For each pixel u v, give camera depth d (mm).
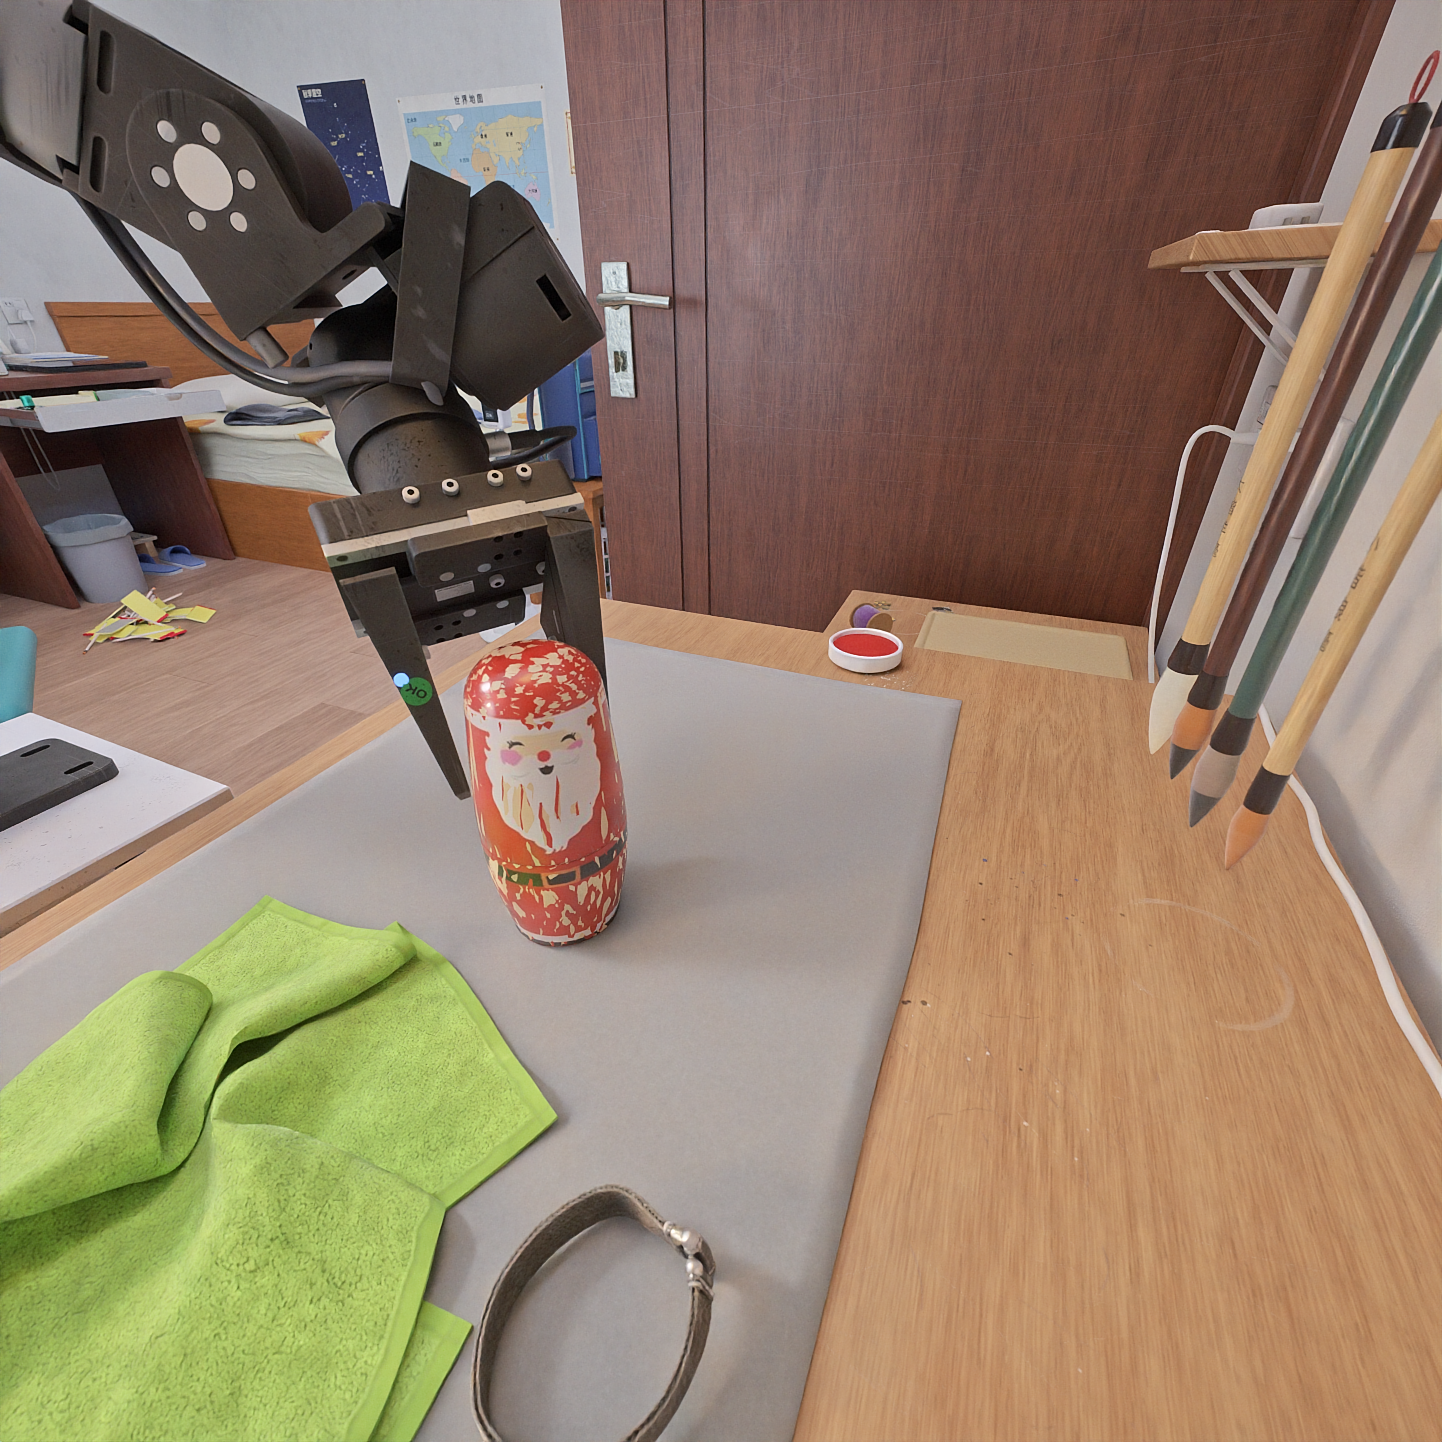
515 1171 250
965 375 994
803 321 1047
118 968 327
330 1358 205
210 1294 212
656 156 1028
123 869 385
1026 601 1100
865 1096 272
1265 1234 236
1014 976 321
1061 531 1035
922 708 522
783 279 1033
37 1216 232
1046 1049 291
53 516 3071
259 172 259
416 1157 252
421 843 397
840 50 892
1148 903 359
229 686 2161
